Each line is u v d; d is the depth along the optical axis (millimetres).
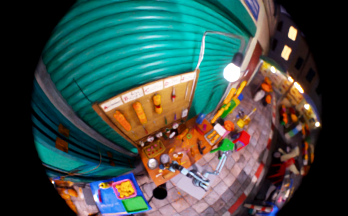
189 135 1239
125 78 527
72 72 224
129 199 530
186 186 827
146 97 565
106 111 426
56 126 163
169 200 992
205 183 539
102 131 661
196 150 1087
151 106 656
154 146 1089
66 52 126
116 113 453
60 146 148
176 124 1079
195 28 496
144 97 554
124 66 454
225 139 1504
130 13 229
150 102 620
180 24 426
